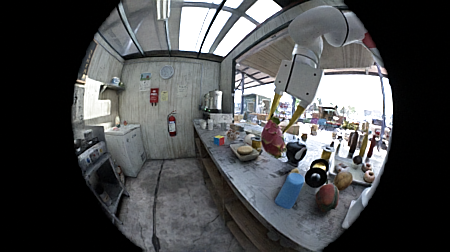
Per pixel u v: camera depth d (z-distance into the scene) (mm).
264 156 496
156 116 1542
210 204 847
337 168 211
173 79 1627
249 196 228
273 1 430
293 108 4598
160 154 1617
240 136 885
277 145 234
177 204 729
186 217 579
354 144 274
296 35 125
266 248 128
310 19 75
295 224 94
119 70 853
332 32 66
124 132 790
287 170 344
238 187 271
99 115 460
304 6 274
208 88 2011
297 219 107
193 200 864
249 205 201
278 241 157
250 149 479
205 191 1067
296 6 341
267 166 395
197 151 2013
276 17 603
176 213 590
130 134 965
